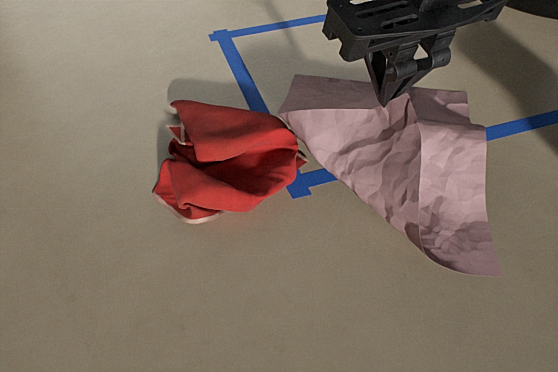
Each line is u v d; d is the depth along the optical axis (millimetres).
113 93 629
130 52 696
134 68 667
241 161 527
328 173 523
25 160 545
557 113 587
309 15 762
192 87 635
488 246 453
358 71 654
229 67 666
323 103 593
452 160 487
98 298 423
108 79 650
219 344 393
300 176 520
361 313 409
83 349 391
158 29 739
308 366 379
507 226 470
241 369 378
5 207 497
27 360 386
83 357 387
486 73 647
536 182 510
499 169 524
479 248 452
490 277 432
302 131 507
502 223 473
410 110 445
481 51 684
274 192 480
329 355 385
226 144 514
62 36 729
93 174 528
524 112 589
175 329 402
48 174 529
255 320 407
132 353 388
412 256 448
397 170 448
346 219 479
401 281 430
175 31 734
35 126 585
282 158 512
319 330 400
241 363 382
